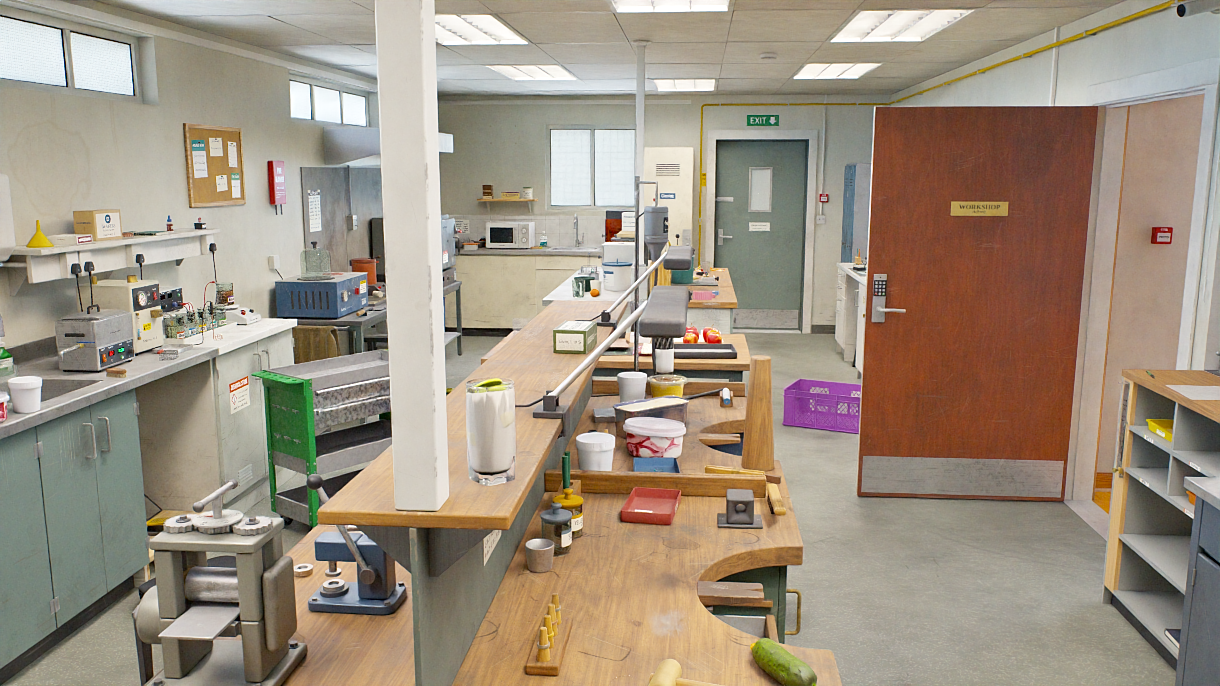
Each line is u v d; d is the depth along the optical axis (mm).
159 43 5116
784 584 2096
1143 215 5063
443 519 1284
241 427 4841
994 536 4646
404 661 1841
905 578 4163
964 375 5043
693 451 2733
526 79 8444
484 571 1715
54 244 4167
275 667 1773
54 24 4412
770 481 2446
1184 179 5016
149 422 4632
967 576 4186
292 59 6783
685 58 6856
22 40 4237
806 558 4376
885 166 4892
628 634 1652
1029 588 4067
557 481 2375
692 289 6815
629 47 6261
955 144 4846
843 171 10141
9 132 4016
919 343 5033
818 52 6498
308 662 1836
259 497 5099
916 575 4195
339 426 6610
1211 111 3692
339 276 6706
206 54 5603
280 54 6588
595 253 9894
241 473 4846
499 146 10378
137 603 3903
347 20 5166
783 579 2095
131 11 4860
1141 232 5078
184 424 4620
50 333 4291
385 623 1995
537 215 10475
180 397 4597
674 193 9761
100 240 4380
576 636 1645
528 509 2161
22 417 3247
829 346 9686
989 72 6598
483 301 10099
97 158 4605
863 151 10090
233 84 5933
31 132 4148
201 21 5214
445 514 1284
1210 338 3728
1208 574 2574
